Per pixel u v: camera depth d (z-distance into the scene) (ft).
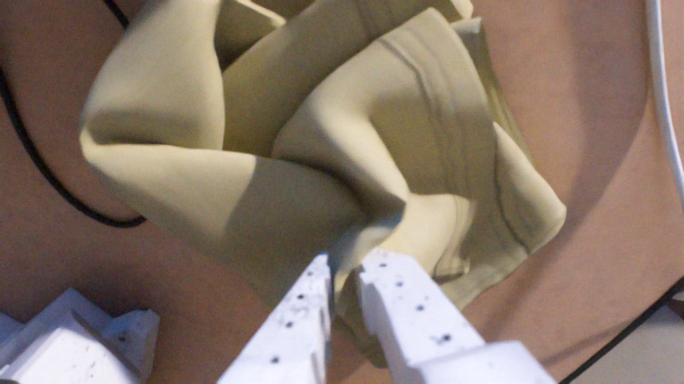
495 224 0.485
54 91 0.462
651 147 0.461
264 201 0.373
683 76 0.423
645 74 0.424
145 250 0.563
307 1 0.358
